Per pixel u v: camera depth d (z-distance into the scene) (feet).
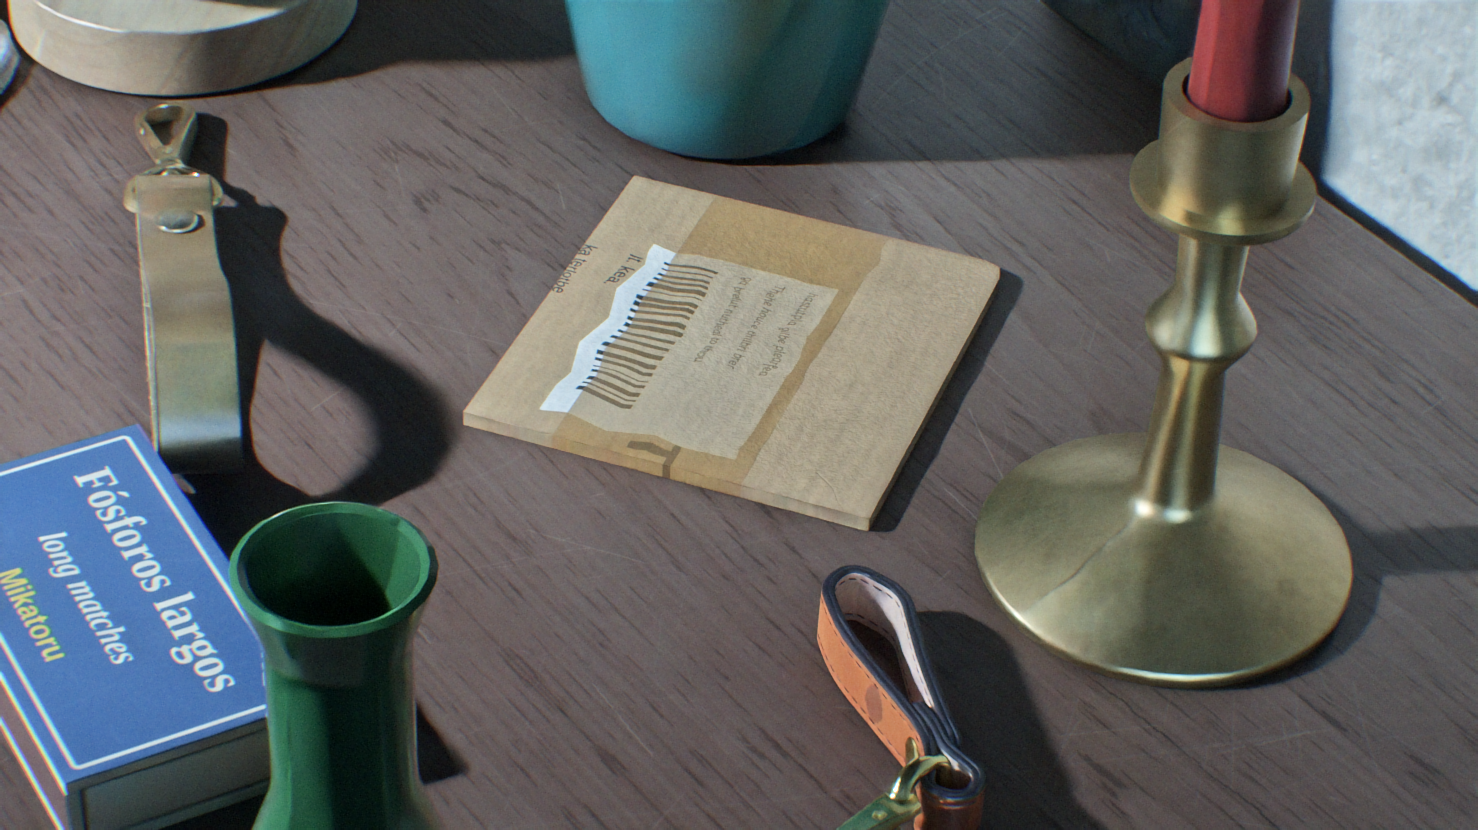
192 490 2.559
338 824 1.818
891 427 2.637
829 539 2.547
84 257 2.793
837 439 2.622
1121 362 2.740
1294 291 2.831
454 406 2.655
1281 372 2.739
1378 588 2.529
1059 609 2.456
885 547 2.543
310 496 2.560
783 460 2.599
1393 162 2.967
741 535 2.547
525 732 2.366
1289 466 2.642
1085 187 2.940
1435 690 2.441
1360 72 2.961
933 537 2.555
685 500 2.576
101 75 2.979
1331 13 2.965
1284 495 2.555
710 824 2.302
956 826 2.262
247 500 2.552
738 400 2.656
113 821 2.246
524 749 2.352
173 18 2.961
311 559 1.796
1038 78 3.078
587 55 2.927
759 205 2.895
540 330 2.717
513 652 2.431
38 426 2.612
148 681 2.284
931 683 2.343
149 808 2.257
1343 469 2.642
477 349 2.715
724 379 2.676
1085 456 2.578
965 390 2.701
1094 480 2.530
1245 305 2.385
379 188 2.890
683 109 2.890
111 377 2.665
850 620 2.470
